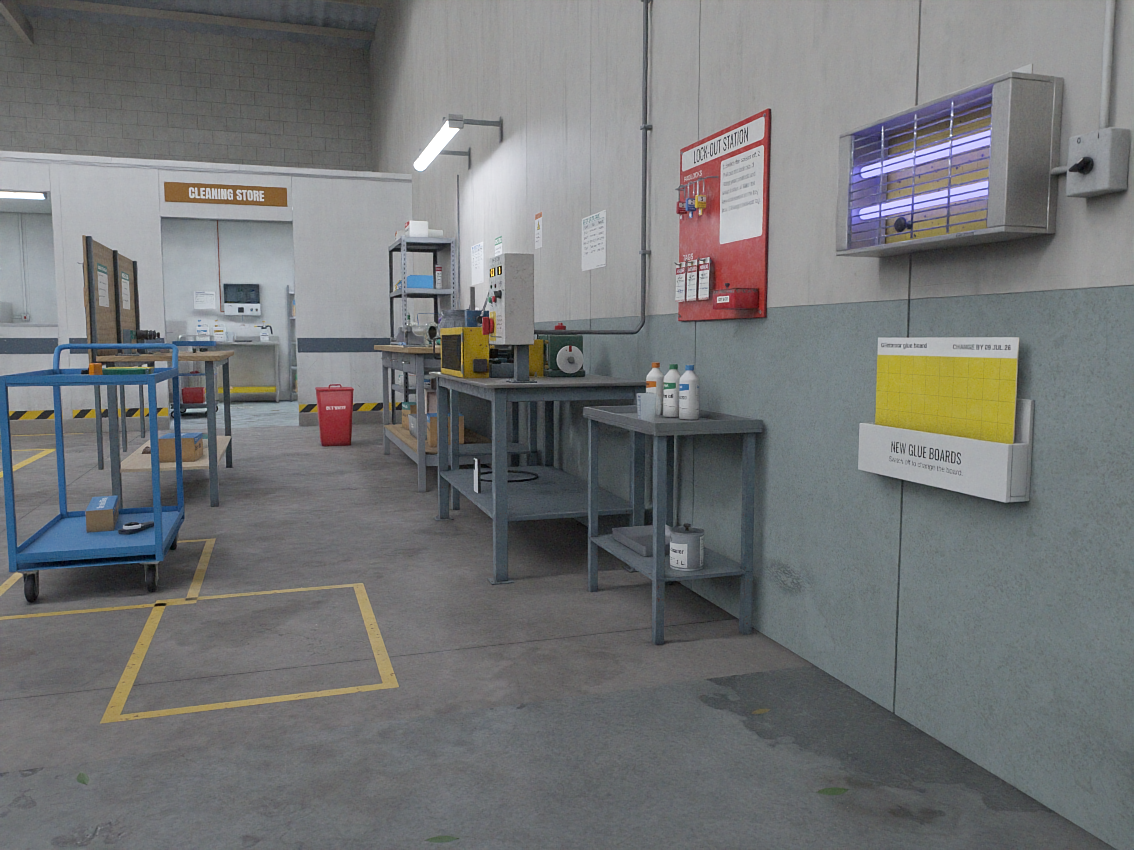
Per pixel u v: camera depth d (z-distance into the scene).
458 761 1.980
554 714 2.227
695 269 3.127
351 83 13.384
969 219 1.899
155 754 2.015
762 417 2.798
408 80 9.728
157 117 12.612
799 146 2.557
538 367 3.972
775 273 2.700
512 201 5.648
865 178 2.152
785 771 1.934
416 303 9.662
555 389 3.430
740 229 2.867
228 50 12.818
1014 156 1.678
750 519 2.795
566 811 1.771
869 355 2.282
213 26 12.408
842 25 2.349
